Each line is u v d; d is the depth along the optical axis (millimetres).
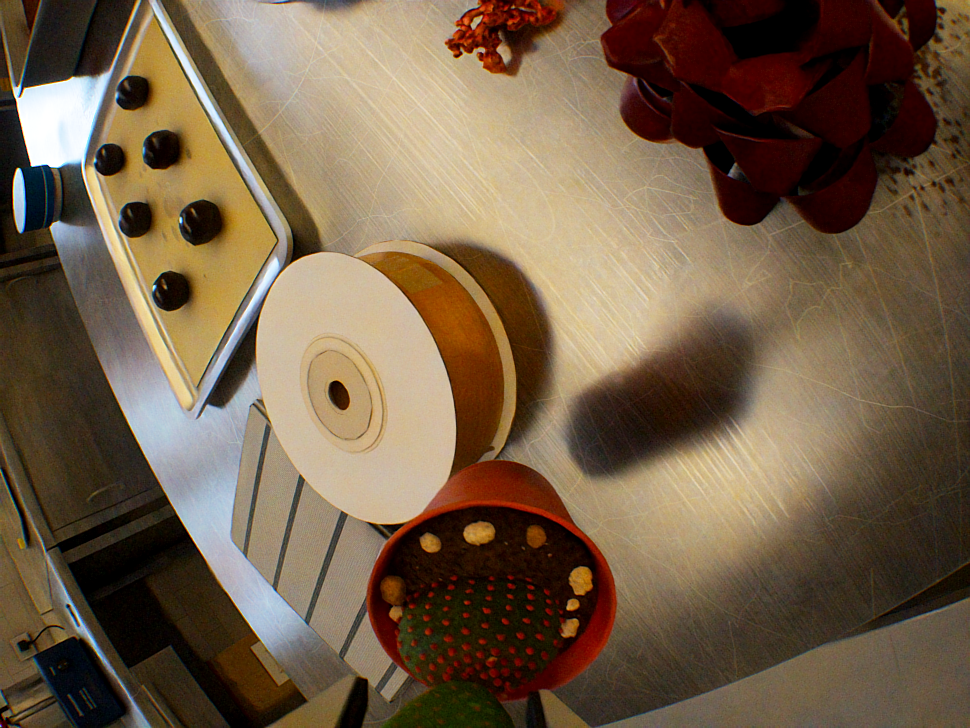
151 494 1519
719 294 190
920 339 154
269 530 362
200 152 324
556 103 204
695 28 123
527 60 205
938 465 156
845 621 184
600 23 187
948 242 141
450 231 243
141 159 370
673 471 214
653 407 213
